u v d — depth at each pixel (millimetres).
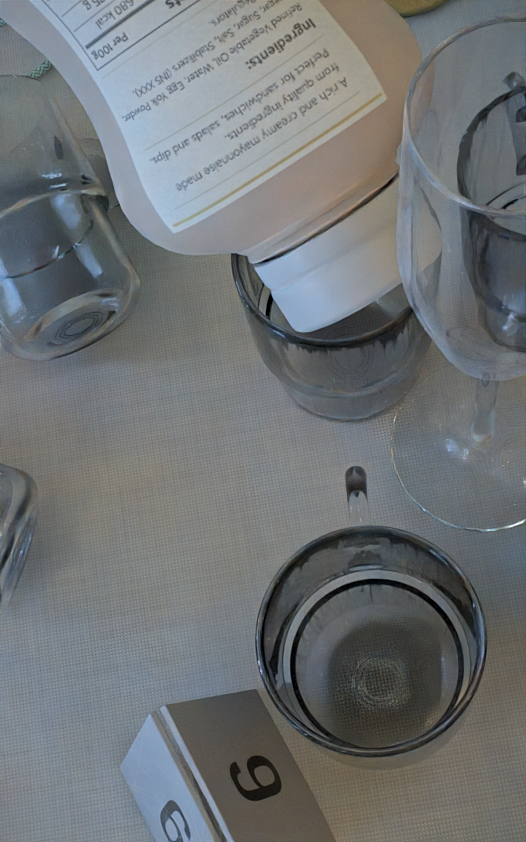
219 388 494
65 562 478
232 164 361
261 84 356
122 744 454
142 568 474
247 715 437
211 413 491
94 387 501
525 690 444
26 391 503
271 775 425
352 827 433
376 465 477
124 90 363
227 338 501
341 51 358
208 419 491
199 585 470
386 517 470
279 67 355
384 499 473
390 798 436
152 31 354
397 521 469
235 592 467
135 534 479
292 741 447
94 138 538
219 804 391
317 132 360
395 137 374
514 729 440
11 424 499
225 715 426
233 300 506
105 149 380
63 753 455
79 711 459
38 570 479
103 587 474
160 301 510
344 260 369
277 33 355
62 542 481
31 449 495
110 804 447
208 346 501
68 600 473
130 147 369
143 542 478
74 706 460
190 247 381
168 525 479
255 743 430
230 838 386
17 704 463
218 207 367
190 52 355
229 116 357
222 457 485
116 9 354
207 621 465
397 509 471
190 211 369
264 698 453
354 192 372
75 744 456
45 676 465
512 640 450
